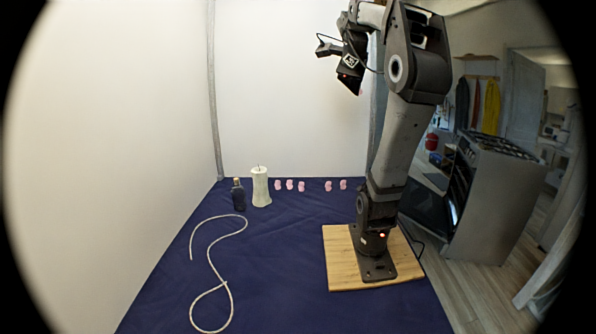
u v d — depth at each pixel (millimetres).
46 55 109
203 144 682
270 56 668
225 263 410
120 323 208
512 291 741
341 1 577
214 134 759
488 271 1005
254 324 274
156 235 397
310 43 646
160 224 420
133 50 290
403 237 452
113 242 257
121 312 223
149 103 378
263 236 503
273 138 775
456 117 2597
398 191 342
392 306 288
